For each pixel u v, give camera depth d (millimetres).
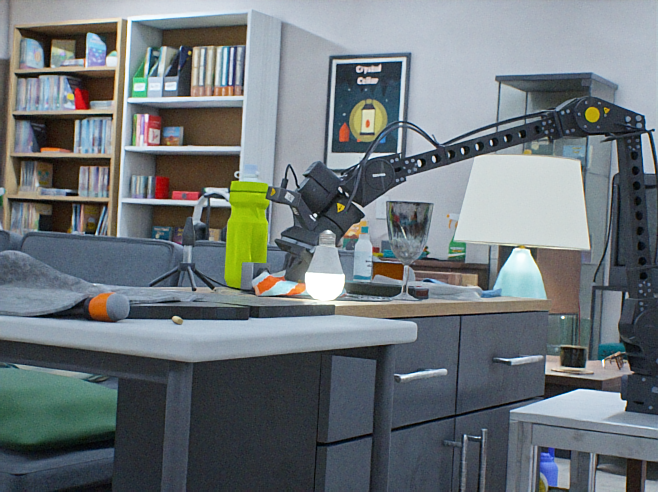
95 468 2184
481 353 2176
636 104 5201
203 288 2044
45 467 2092
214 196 3870
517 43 5495
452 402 2076
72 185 6877
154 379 1199
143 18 6278
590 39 5316
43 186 6784
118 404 1910
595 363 2940
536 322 2413
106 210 6435
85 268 3552
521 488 1994
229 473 1794
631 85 5215
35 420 2163
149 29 6459
